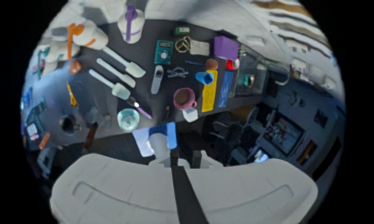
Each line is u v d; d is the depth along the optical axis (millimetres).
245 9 149
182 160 587
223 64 623
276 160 64
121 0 108
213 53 521
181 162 572
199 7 216
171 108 627
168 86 547
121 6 142
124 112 491
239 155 3546
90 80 332
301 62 268
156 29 357
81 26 78
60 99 253
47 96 172
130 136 1607
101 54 302
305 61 228
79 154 1205
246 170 62
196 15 290
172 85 555
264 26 194
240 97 888
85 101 360
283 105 1980
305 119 1305
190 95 600
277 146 2252
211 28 437
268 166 60
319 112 797
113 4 111
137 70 424
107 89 402
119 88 420
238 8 160
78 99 331
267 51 533
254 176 53
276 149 2302
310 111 1118
